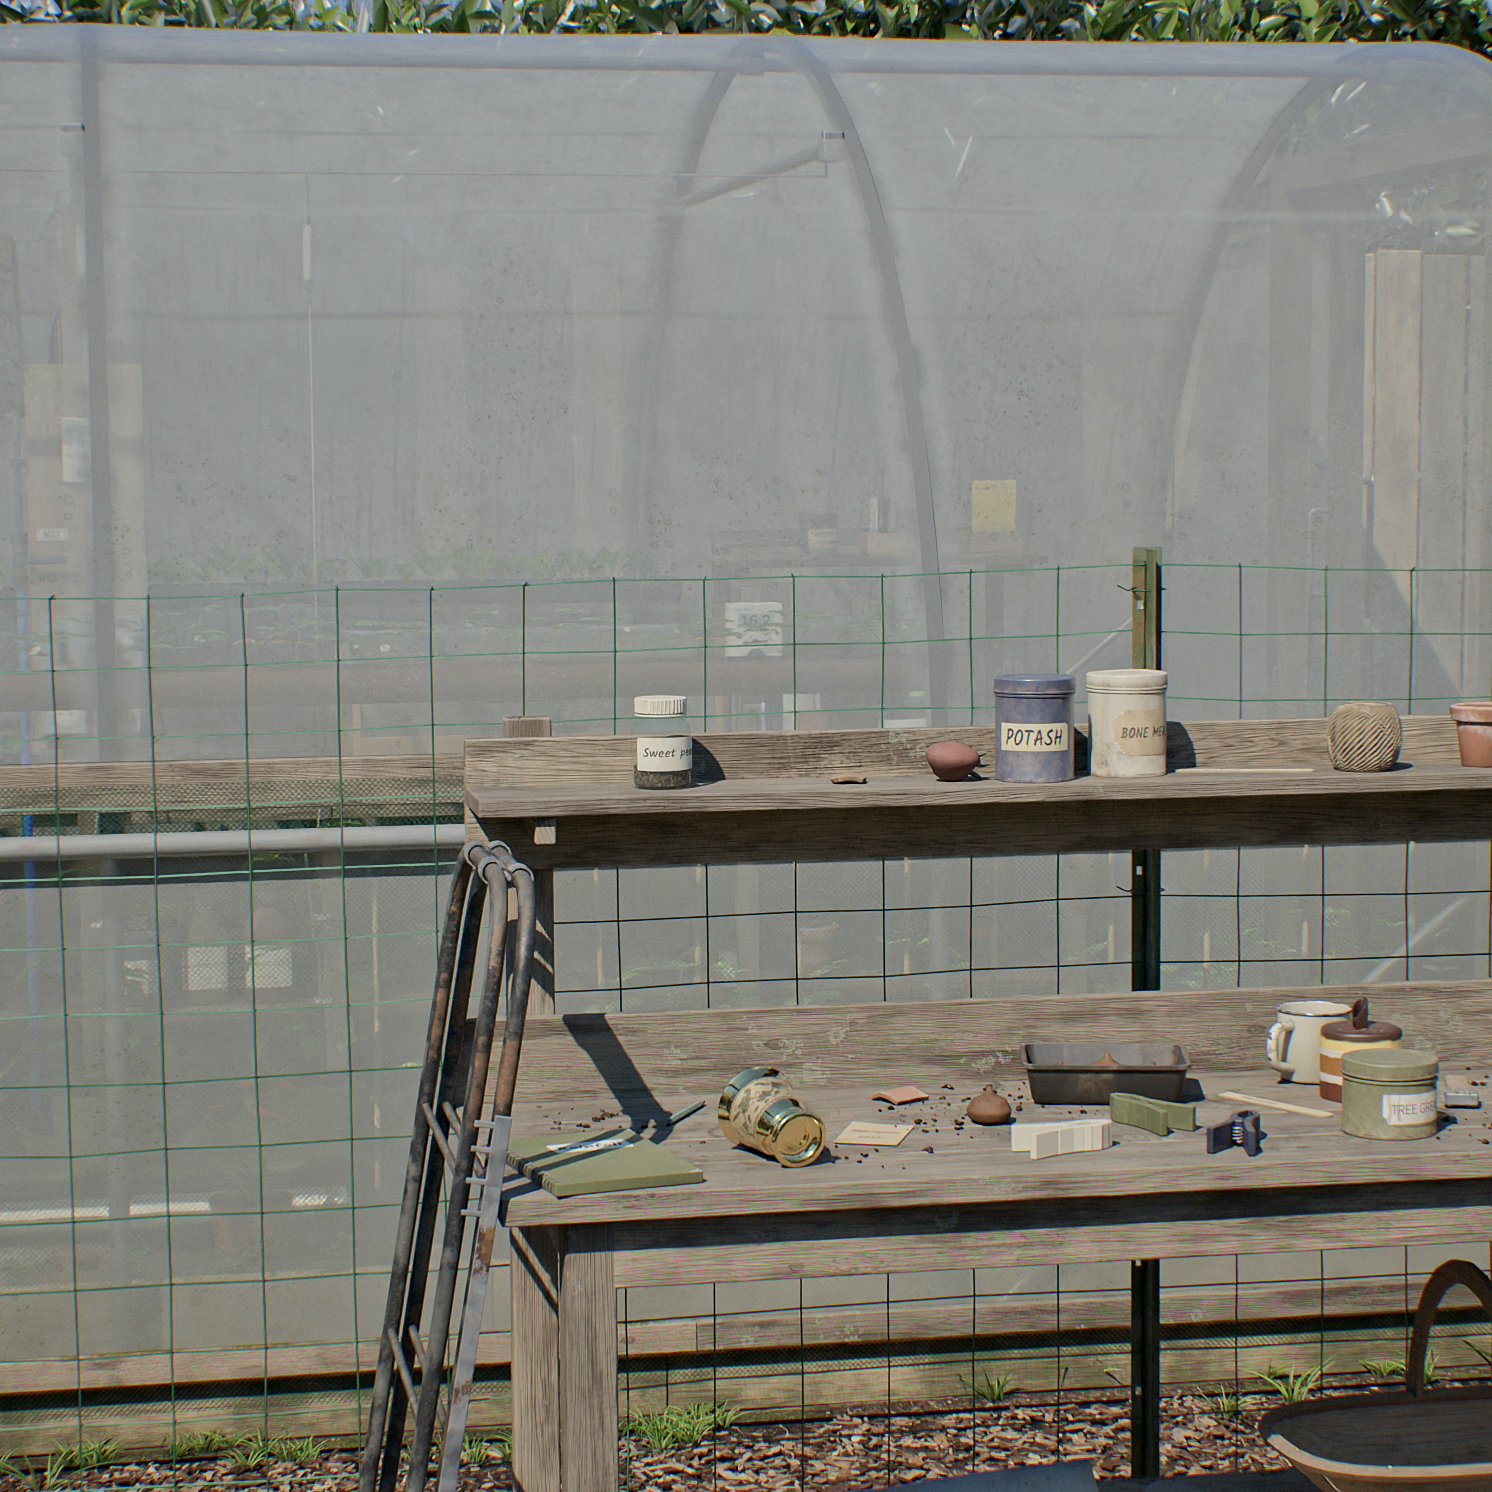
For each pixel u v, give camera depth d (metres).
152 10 8.543
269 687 4.962
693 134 6.949
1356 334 7.061
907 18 8.686
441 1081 3.564
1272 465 7.256
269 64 6.215
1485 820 3.776
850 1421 5.028
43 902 4.806
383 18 8.491
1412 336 8.363
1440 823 3.766
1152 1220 3.306
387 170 8.371
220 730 7.910
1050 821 3.682
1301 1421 3.662
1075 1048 3.667
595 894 4.953
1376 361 8.355
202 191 8.351
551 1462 3.665
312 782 4.868
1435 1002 3.786
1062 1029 3.707
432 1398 3.186
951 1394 5.137
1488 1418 3.717
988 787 3.535
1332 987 3.762
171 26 8.535
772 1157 3.323
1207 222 7.914
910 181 8.855
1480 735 3.670
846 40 8.661
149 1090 4.859
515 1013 3.140
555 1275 3.646
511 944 3.603
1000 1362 5.146
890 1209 3.256
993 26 8.861
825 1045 3.659
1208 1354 5.208
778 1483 4.714
